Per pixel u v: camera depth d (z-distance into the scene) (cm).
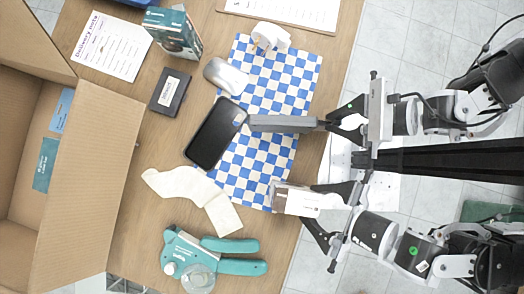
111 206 45.5
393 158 52.5
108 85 54.3
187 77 52.8
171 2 55.1
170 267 47.1
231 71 52.2
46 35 27.7
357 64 130.0
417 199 127.4
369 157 37.8
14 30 28.1
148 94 54.3
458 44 131.0
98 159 40.7
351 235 33.0
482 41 131.2
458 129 28.2
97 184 41.5
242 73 53.0
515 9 132.3
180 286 52.6
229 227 53.0
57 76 39.3
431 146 39.7
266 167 53.6
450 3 132.0
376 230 30.5
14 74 46.4
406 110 32.0
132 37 54.7
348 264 125.9
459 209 127.3
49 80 52.5
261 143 53.8
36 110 53.5
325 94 54.5
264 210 53.3
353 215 33.9
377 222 31.2
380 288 125.5
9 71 45.2
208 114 52.6
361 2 55.4
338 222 126.8
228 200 53.0
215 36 54.8
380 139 29.9
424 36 131.0
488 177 27.9
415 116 34.0
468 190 127.8
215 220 53.0
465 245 27.3
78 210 38.9
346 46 54.9
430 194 127.6
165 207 53.3
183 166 53.4
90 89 36.3
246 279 52.8
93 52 54.6
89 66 54.4
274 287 52.8
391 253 126.2
